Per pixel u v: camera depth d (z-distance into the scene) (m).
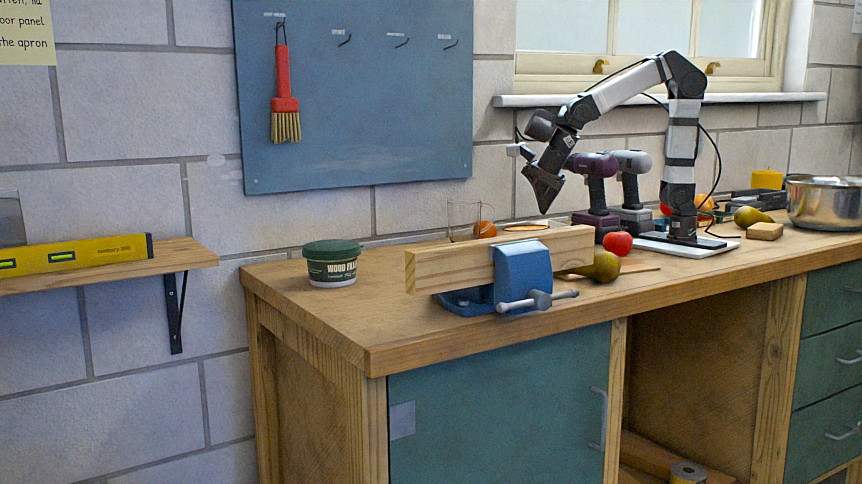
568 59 2.069
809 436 1.827
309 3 1.489
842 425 1.916
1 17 1.215
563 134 1.577
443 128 1.730
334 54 1.541
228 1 1.415
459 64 1.720
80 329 1.382
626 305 1.270
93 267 1.190
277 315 1.376
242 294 1.549
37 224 1.307
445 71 1.702
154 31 1.352
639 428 2.200
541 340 1.234
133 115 1.360
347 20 1.542
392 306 1.208
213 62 1.422
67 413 1.399
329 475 1.336
